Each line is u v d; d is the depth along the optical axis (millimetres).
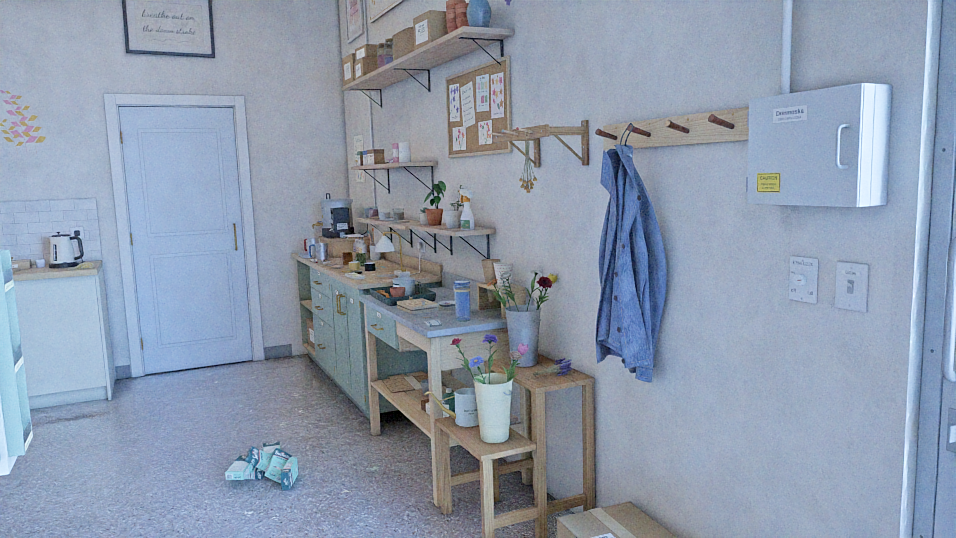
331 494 3256
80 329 4674
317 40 5661
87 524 3042
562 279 2927
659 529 2376
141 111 5185
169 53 5198
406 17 4317
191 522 3030
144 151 5223
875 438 1690
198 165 5391
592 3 2570
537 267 3110
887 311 1634
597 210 2655
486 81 3374
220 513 3104
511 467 3149
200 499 3247
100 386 4764
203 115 5367
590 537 2337
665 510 2441
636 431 2554
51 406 4700
